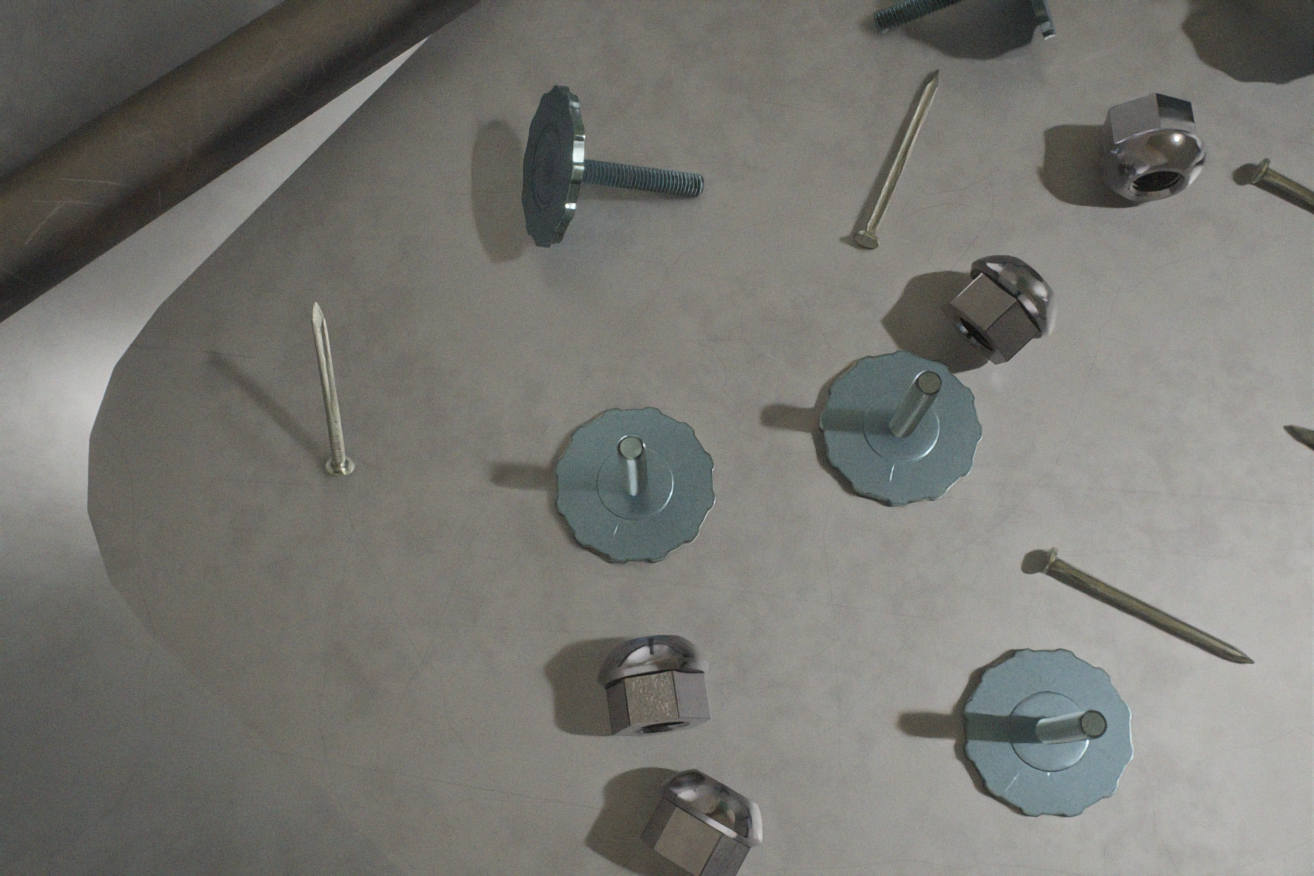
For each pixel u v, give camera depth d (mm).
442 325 347
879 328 345
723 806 297
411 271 351
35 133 323
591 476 335
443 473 339
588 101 361
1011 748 318
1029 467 337
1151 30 363
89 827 297
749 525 334
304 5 341
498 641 329
